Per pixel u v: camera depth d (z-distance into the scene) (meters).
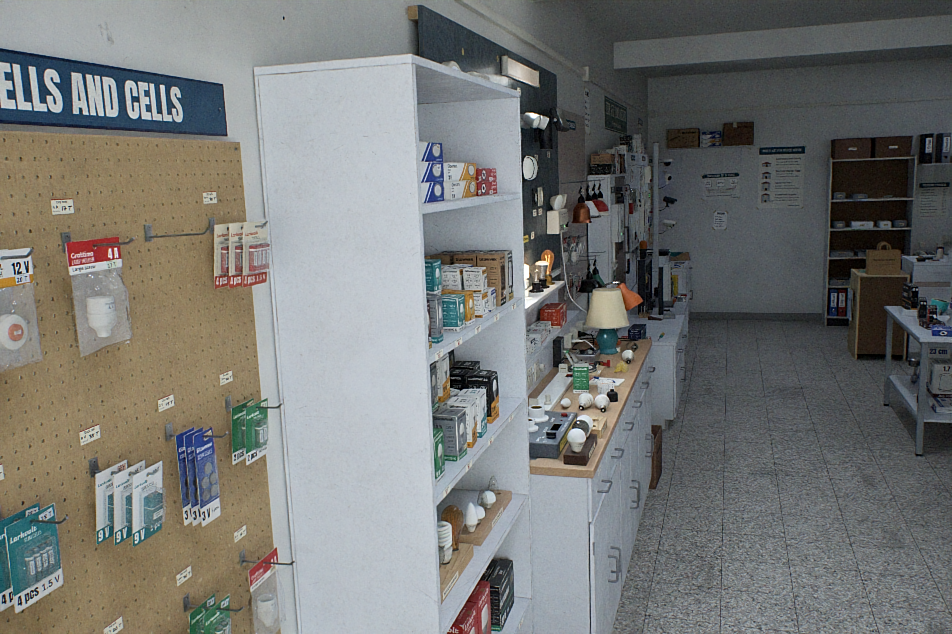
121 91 1.350
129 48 1.396
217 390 1.613
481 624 2.351
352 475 1.851
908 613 3.425
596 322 4.252
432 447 1.794
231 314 1.655
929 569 3.785
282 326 1.837
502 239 2.559
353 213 1.741
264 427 1.636
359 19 2.253
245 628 1.719
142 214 1.400
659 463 4.987
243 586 1.710
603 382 3.526
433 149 1.898
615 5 5.473
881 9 5.982
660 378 5.884
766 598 3.586
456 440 2.055
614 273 5.961
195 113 1.537
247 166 1.742
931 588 3.618
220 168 1.612
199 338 1.556
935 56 8.870
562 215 4.418
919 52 8.485
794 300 9.872
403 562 1.852
